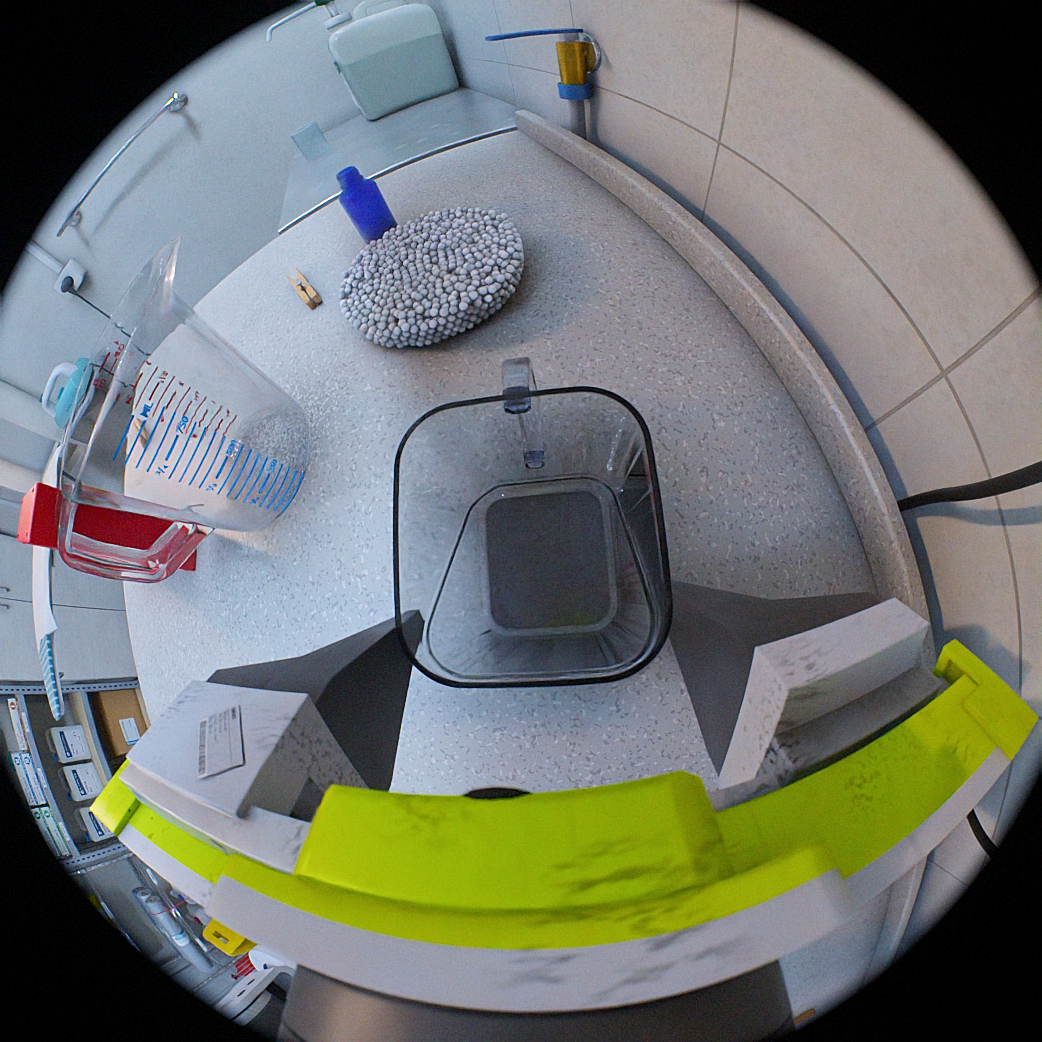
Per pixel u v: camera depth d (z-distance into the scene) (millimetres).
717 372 184
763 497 169
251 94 201
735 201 159
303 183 319
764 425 175
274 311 250
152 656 212
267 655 193
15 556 510
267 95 227
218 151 288
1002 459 64
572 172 234
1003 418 57
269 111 270
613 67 128
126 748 908
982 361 58
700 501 174
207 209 407
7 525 452
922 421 114
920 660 113
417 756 171
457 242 199
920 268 69
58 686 357
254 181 422
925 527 132
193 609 209
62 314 280
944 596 122
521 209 229
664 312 195
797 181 103
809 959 83
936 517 121
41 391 359
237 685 60
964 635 103
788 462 170
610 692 165
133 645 219
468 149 266
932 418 106
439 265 202
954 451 96
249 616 199
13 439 325
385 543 193
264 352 240
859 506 149
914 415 118
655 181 216
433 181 257
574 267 209
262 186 447
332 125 389
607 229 214
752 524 168
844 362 157
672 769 153
